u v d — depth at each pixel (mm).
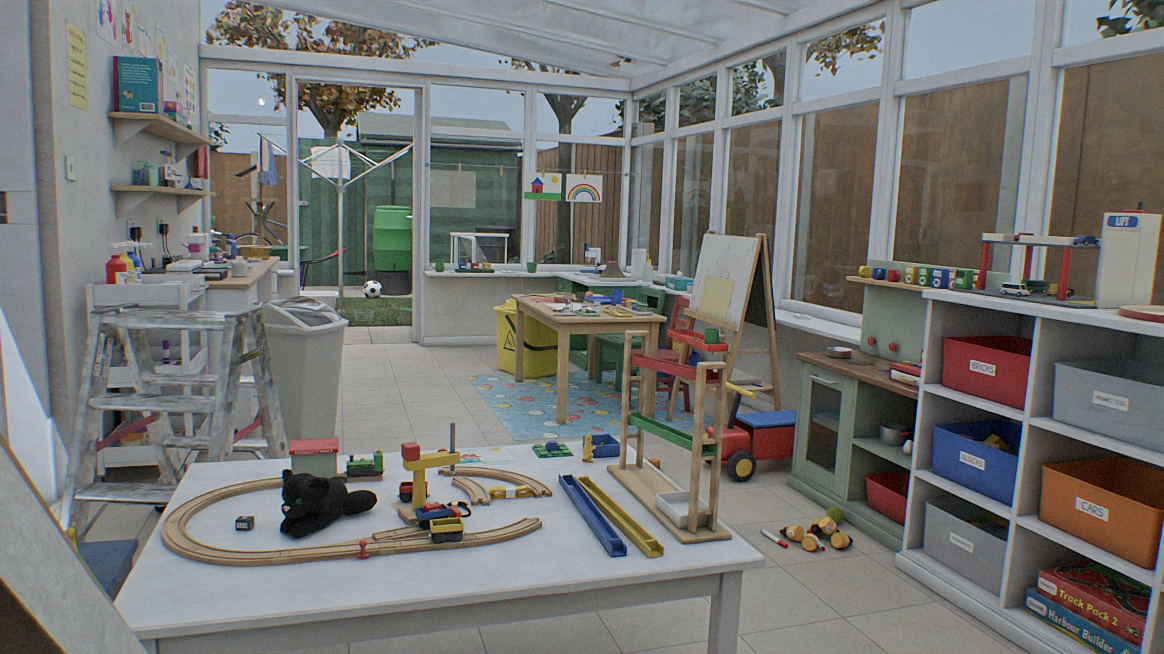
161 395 2180
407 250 9375
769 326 3615
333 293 7258
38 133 2538
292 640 1241
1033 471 1996
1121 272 1930
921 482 2385
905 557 2399
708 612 2120
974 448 2177
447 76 5844
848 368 2802
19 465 798
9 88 2459
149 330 3230
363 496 1585
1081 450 2043
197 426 3311
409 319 7360
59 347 2654
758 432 3227
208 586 1265
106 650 853
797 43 4056
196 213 5211
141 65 3210
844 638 2002
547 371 5091
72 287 2742
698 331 5126
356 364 5272
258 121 5482
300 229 9785
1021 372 2023
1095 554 1779
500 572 1363
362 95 13608
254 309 2299
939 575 2262
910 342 2887
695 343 3665
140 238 3716
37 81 2515
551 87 6105
